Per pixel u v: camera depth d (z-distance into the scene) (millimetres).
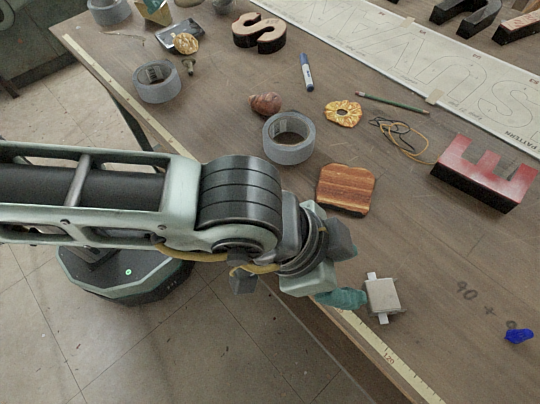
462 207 592
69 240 235
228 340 1251
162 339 1269
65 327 1317
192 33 899
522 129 670
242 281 323
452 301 509
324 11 941
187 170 232
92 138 1857
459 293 514
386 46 839
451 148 613
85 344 1278
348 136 697
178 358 1230
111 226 210
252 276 327
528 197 594
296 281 294
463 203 596
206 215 217
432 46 827
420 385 453
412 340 484
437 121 703
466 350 472
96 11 953
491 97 722
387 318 486
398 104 728
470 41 836
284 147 633
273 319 1279
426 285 524
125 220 206
